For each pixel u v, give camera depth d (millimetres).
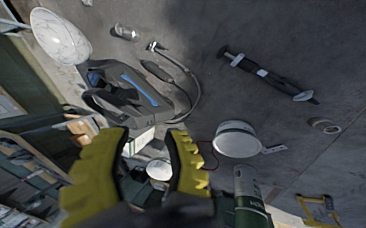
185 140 101
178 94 303
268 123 269
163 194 2304
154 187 2282
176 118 341
